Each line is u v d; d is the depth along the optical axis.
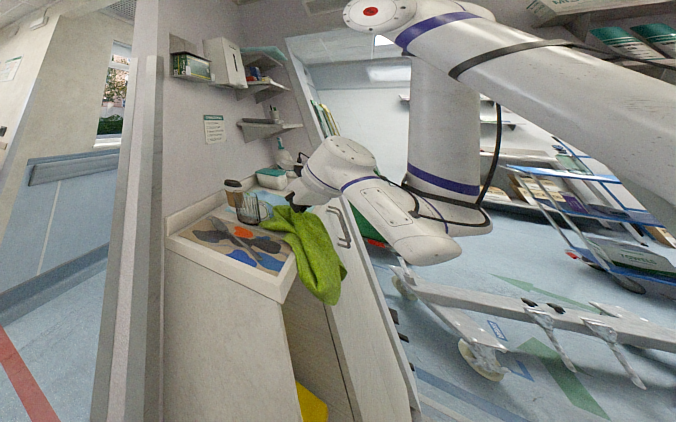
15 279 1.257
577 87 0.278
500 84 0.329
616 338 0.992
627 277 1.528
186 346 0.492
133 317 0.528
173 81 0.940
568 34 1.039
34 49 2.082
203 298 0.513
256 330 0.443
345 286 0.765
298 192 0.625
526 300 1.149
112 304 0.568
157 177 0.685
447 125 0.476
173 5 1.202
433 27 0.410
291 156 1.433
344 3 1.667
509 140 3.056
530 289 1.490
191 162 0.833
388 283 1.498
